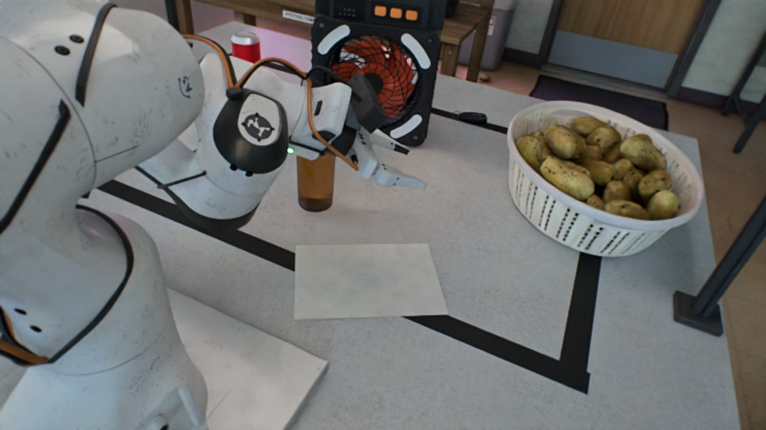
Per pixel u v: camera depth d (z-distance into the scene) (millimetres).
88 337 370
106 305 361
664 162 898
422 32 908
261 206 841
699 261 829
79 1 338
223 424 515
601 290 752
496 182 969
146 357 419
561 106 1028
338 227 815
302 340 628
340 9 912
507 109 1249
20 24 301
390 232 817
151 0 2156
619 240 762
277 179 910
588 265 795
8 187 266
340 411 556
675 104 3551
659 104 3515
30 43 290
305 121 622
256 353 587
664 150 923
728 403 611
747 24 3238
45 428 399
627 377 628
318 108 611
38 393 409
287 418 526
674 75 3615
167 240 753
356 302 687
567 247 827
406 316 675
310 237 788
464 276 749
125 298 374
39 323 351
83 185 315
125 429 419
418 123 1011
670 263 818
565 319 698
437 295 711
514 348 648
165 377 445
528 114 987
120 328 383
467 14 1842
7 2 311
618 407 593
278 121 567
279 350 593
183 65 362
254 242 767
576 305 721
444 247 799
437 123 1151
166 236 760
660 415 589
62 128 283
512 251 806
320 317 660
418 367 612
